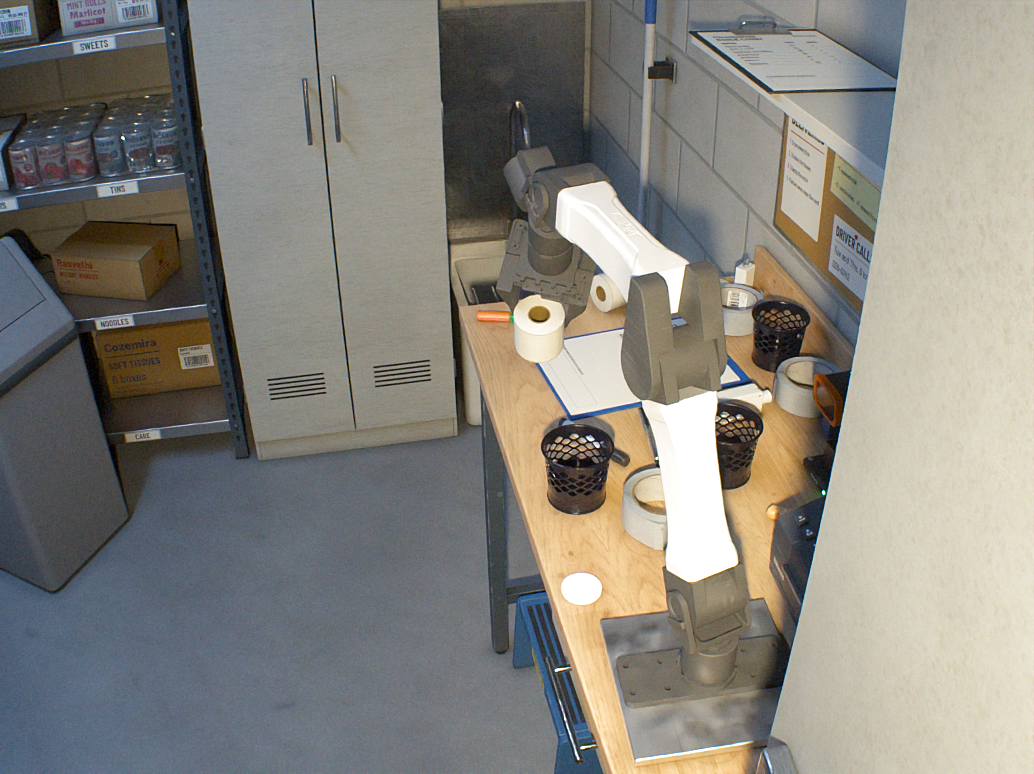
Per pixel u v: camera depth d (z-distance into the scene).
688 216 2.359
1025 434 0.397
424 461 2.908
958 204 0.445
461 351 2.945
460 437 3.008
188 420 2.825
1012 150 0.393
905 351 0.512
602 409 1.582
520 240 1.324
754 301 1.812
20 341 2.172
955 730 0.458
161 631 2.306
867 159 1.105
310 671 2.227
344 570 2.519
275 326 2.670
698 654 1.059
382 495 2.776
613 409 1.582
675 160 2.398
